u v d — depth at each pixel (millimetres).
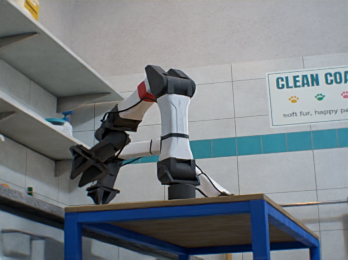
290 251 2868
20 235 1531
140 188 3128
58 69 2875
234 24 3306
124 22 3461
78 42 3487
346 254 2805
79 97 3189
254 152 3056
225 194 2204
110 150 2029
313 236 2151
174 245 2234
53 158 3069
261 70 3180
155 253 2479
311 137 3015
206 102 3193
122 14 3480
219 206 1539
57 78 2975
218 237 2109
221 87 3200
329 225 2865
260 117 3104
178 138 1775
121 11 3488
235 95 3170
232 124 3125
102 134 2085
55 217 1692
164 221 1786
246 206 1521
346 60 3095
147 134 3210
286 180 2977
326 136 3000
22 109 2413
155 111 3240
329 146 2981
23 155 2835
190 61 3296
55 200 3061
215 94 3195
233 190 3020
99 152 2020
